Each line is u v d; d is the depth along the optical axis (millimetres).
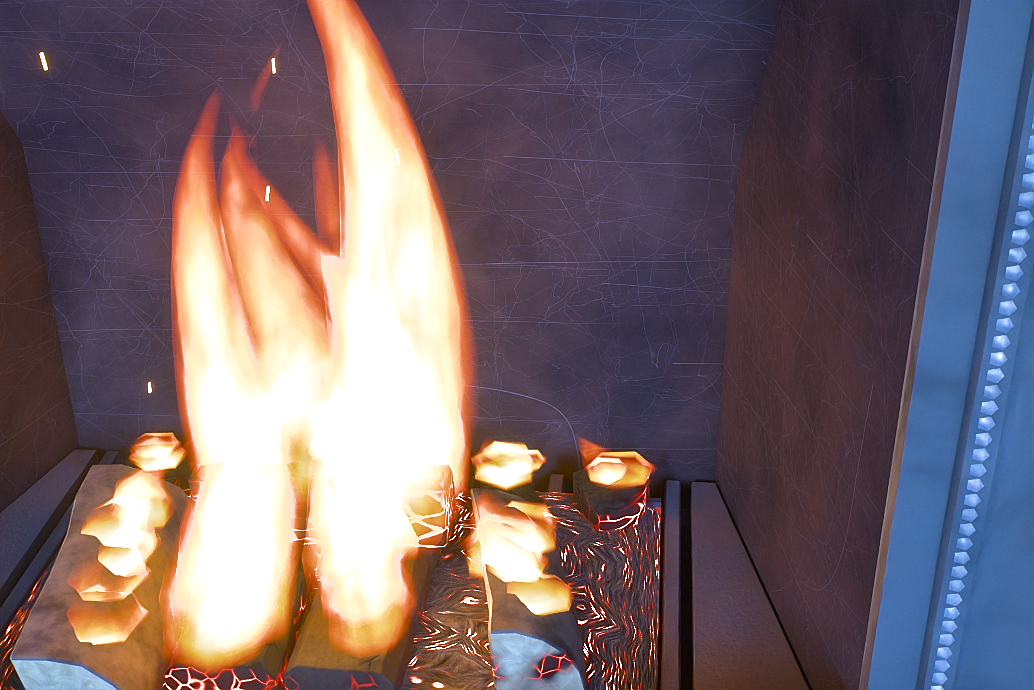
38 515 1003
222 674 806
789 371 841
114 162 969
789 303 831
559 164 935
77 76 909
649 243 956
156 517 918
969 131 573
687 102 877
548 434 1039
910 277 646
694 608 904
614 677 841
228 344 1031
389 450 1062
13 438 1011
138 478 942
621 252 961
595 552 951
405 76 881
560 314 989
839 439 759
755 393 918
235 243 990
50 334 1033
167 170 968
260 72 890
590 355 1003
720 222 943
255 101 913
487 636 871
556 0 818
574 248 963
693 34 830
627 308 982
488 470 995
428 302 996
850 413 739
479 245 970
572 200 946
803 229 796
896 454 667
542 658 815
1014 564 678
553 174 939
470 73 874
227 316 1020
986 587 679
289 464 889
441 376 1025
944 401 633
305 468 883
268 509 884
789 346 837
